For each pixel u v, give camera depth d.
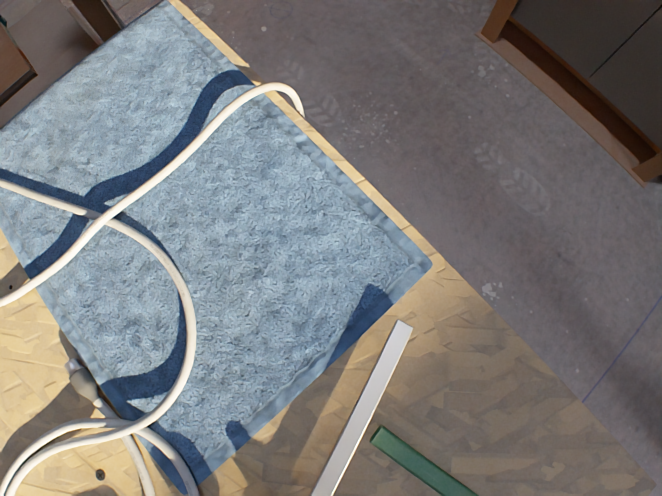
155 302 0.250
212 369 0.240
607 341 1.031
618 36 0.916
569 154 1.165
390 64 1.238
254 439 0.234
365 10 1.291
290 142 0.276
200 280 0.253
